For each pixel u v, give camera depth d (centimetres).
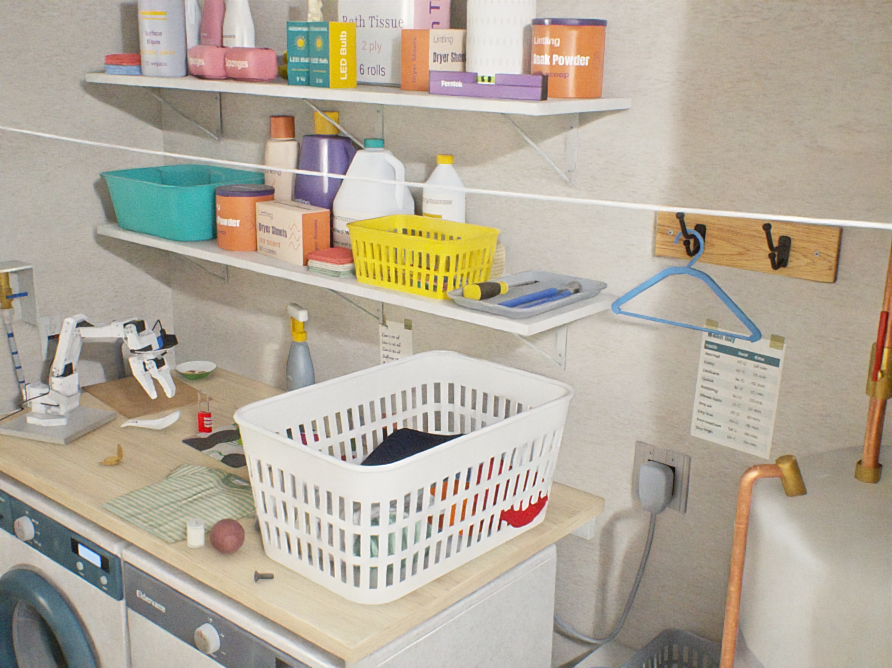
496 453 174.8
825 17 159.3
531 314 175.6
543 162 198.4
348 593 165.2
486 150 206.7
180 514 193.0
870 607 119.1
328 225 214.6
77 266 264.0
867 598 119.2
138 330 220.5
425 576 170.2
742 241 173.3
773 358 175.7
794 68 163.9
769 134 168.6
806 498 134.6
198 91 262.3
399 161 211.3
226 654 178.7
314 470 161.3
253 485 175.5
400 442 194.1
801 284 170.1
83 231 263.4
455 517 171.5
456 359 210.1
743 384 180.2
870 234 161.3
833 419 171.1
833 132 161.9
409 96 178.8
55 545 212.8
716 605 192.8
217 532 176.9
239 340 271.7
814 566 124.3
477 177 209.5
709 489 188.9
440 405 212.1
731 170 174.1
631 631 206.9
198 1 255.4
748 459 182.6
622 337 194.6
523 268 206.5
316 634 158.1
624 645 208.7
